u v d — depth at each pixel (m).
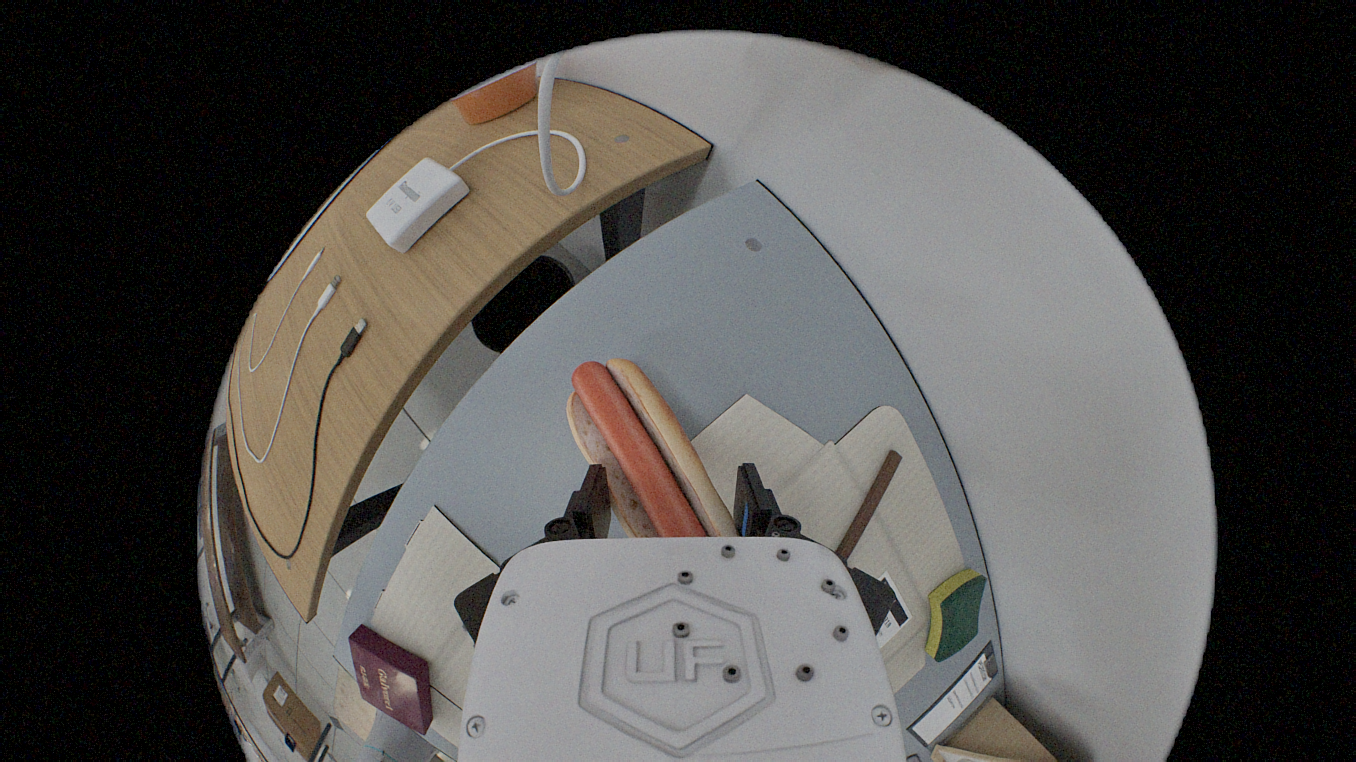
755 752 0.056
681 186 0.232
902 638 0.327
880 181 0.106
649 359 0.206
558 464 0.216
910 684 0.365
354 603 0.206
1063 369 0.105
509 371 0.189
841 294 0.210
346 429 0.164
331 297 0.111
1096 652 0.179
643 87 0.090
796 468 0.245
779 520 0.138
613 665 0.069
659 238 0.177
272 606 0.750
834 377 0.231
